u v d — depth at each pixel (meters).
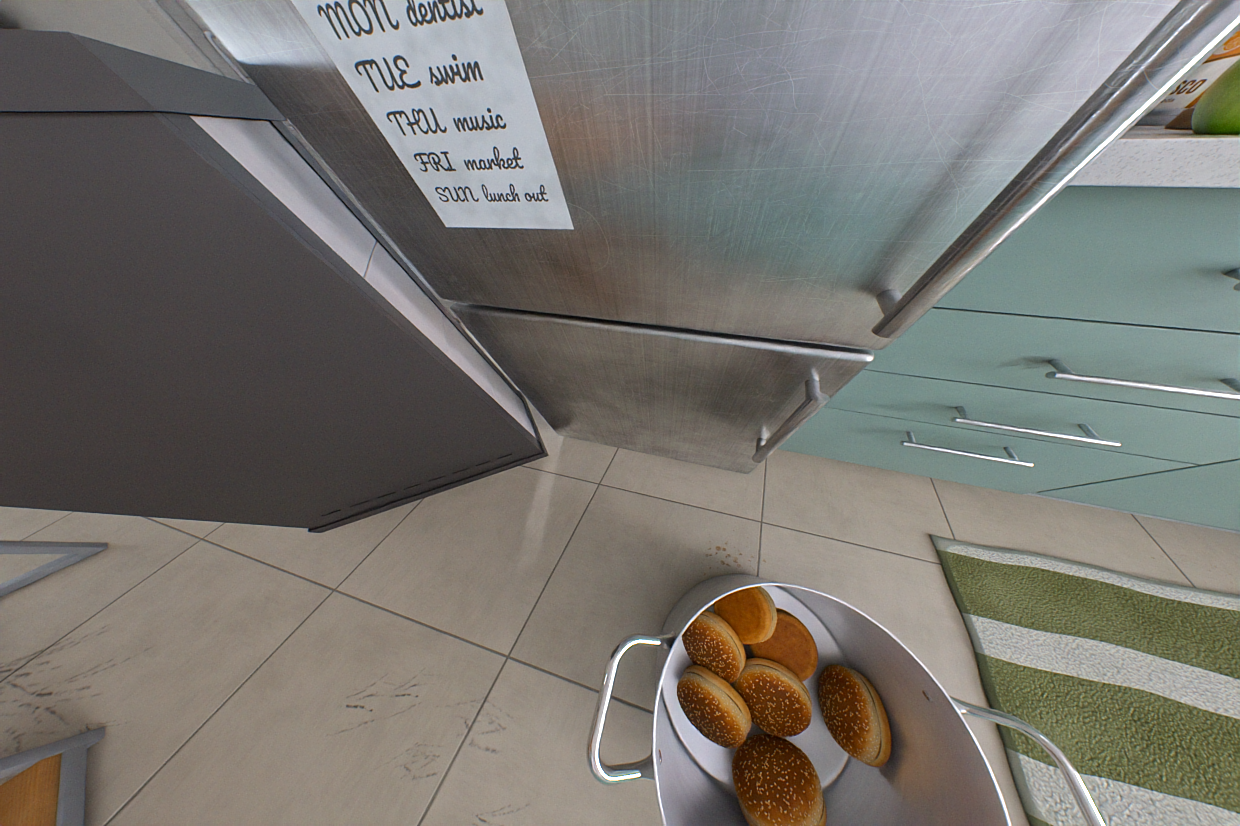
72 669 0.569
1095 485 0.584
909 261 0.233
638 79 0.179
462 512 0.789
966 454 0.532
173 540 0.748
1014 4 0.130
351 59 0.204
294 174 0.365
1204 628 0.580
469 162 0.247
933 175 0.185
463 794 0.454
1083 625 0.588
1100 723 0.493
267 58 0.216
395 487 0.730
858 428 0.610
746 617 0.546
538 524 0.762
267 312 0.329
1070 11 0.128
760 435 0.576
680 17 0.155
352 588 0.662
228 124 0.291
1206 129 0.200
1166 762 0.462
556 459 0.910
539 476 0.866
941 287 0.194
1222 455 0.434
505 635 0.596
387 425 0.546
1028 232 0.259
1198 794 0.440
